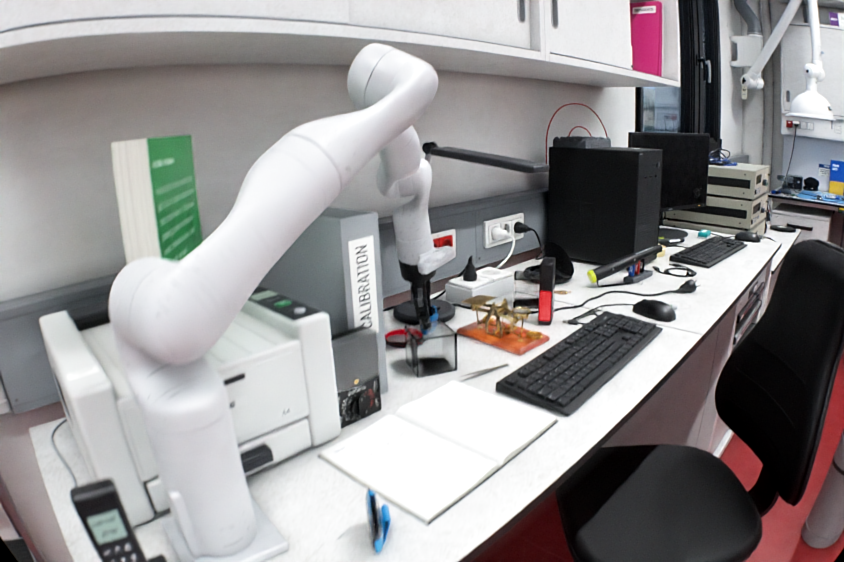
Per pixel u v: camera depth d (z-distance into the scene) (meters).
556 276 1.499
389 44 0.911
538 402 0.846
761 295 1.923
